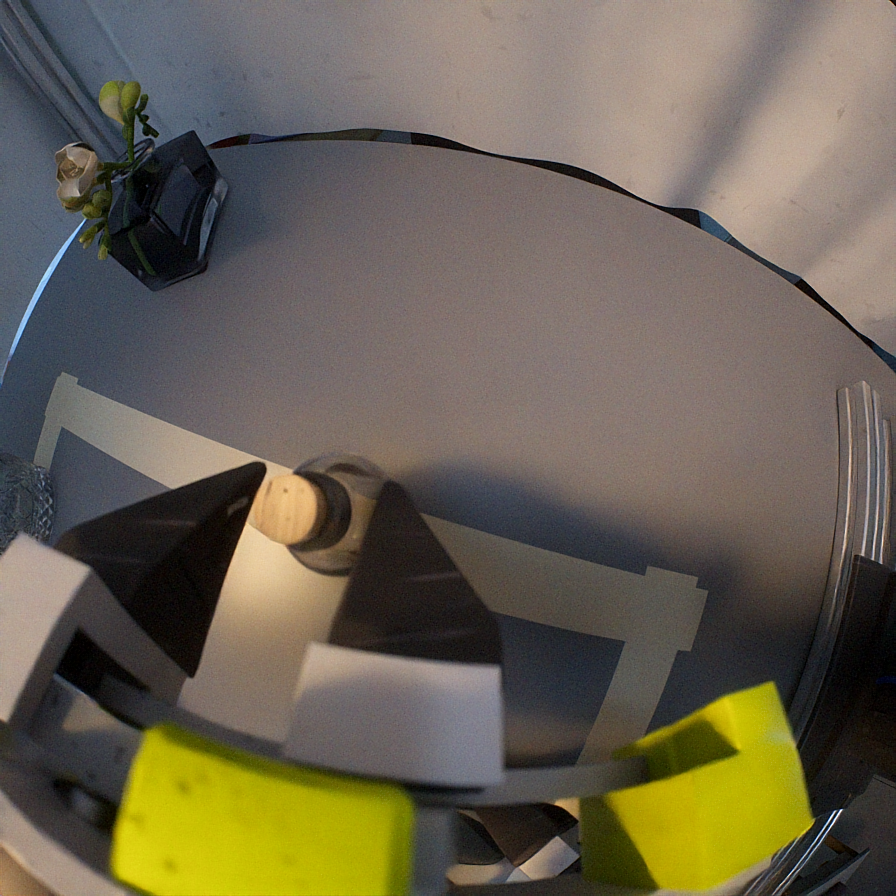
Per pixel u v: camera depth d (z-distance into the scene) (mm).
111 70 116
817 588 156
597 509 171
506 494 173
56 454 183
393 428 180
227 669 159
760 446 174
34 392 194
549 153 208
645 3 71
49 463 182
